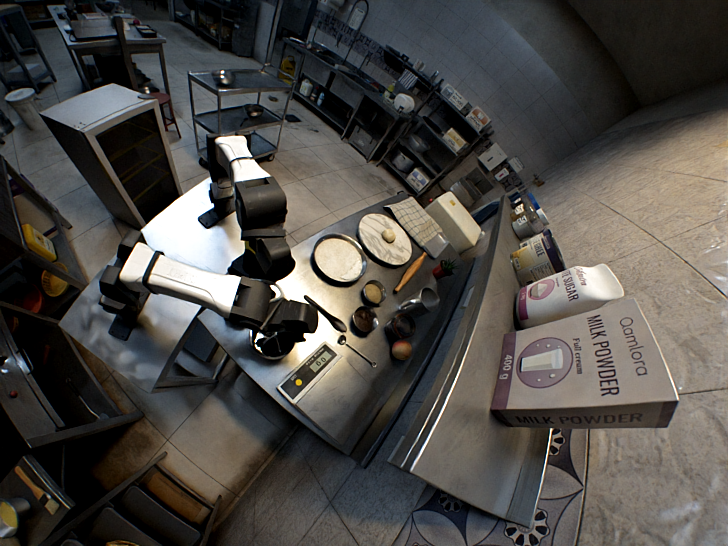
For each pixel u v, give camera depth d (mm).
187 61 1213
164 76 658
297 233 1662
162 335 395
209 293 236
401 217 1029
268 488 785
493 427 207
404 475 415
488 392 216
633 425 94
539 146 1609
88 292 270
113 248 752
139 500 380
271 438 1128
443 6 844
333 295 721
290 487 679
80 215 580
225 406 1033
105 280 126
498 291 310
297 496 595
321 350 611
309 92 2083
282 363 564
